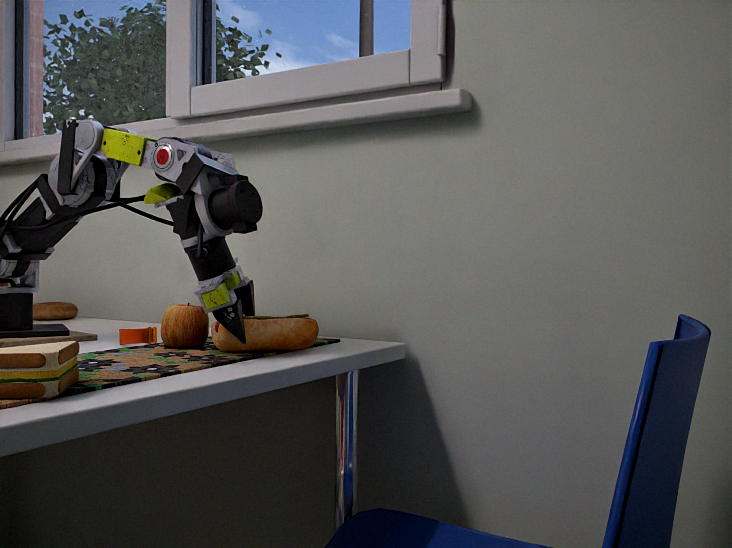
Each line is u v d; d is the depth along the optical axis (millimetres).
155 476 1432
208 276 886
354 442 1056
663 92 909
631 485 472
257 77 1321
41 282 1636
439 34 1107
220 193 847
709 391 883
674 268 903
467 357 1059
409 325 1112
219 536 1337
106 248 1509
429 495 1096
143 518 1452
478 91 1047
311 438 1218
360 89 1198
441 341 1083
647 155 920
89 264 1541
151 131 1373
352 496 1055
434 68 1122
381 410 1141
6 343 976
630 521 474
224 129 1269
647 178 920
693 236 891
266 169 1268
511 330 1022
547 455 995
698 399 889
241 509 1306
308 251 1219
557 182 984
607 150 947
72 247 1572
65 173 944
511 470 1023
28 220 995
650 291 919
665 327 910
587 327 963
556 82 984
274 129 1212
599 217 953
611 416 947
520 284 1014
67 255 1582
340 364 925
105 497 1517
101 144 929
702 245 886
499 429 1033
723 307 873
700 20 885
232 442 1317
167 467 1413
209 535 1351
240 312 874
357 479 1063
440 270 1083
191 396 688
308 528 1223
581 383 968
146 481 1446
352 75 1206
